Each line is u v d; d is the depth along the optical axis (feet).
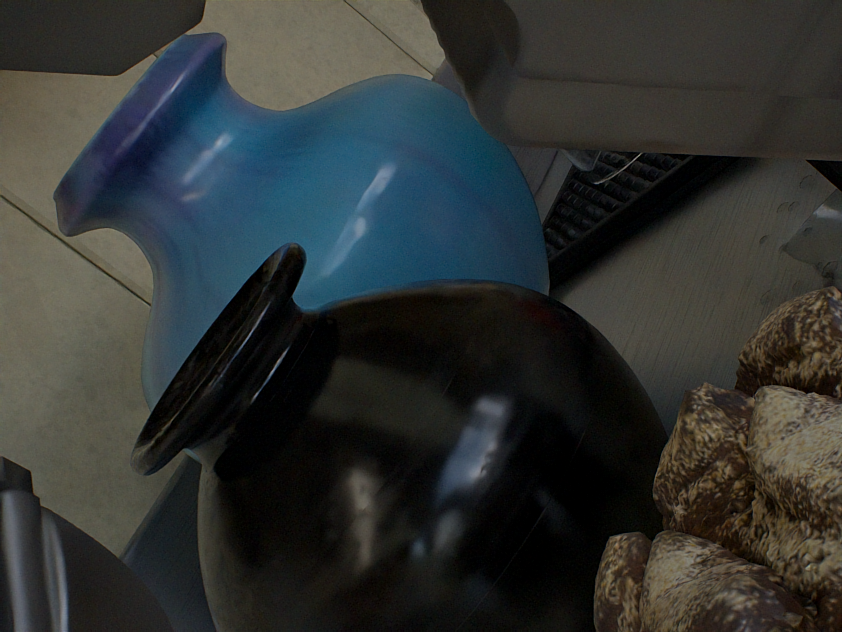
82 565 0.462
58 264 2.280
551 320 1.206
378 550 1.074
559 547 1.093
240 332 1.131
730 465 0.674
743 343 1.559
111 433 2.209
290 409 1.148
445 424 1.096
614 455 1.142
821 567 0.556
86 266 2.307
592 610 1.121
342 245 1.550
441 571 1.068
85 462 2.165
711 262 1.809
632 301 1.964
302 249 1.227
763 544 0.607
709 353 1.619
